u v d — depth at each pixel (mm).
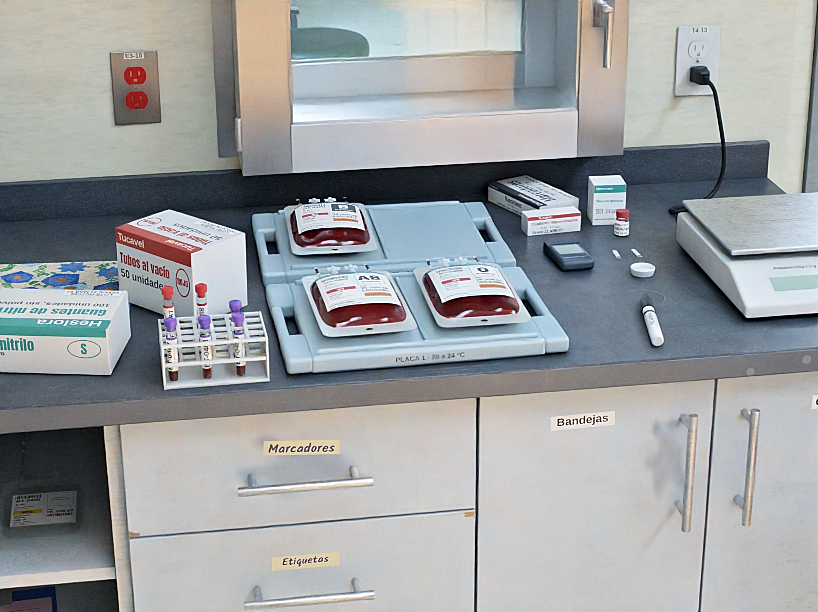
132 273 2276
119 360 2128
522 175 2731
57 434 2523
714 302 2293
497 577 2230
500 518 2196
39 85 2567
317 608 2203
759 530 2269
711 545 2266
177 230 2262
